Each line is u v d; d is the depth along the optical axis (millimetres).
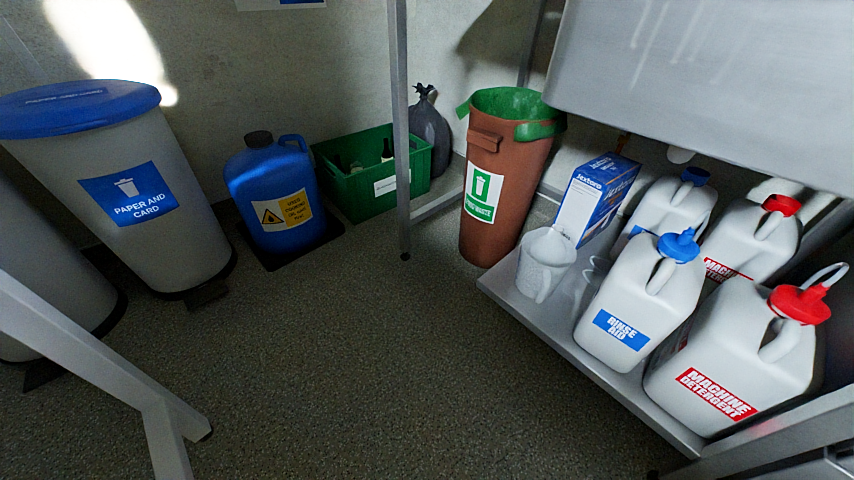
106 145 625
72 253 759
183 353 793
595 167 794
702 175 675
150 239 771
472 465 628
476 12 1114
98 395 712
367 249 1103
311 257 1066
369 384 746
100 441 644
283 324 864
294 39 1059
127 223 723
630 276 512
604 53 407
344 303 924
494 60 1141
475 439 663
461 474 617
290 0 992
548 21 944
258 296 935
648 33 365
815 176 314
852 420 331
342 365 780
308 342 825
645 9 357
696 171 688
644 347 538
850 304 511
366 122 1435
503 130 708
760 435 414
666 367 530
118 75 816
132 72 831
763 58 307
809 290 404
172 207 775
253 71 1023
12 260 634
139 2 778
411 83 1504
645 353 549
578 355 635
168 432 484
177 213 791
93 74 785
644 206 725
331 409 701
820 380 389
